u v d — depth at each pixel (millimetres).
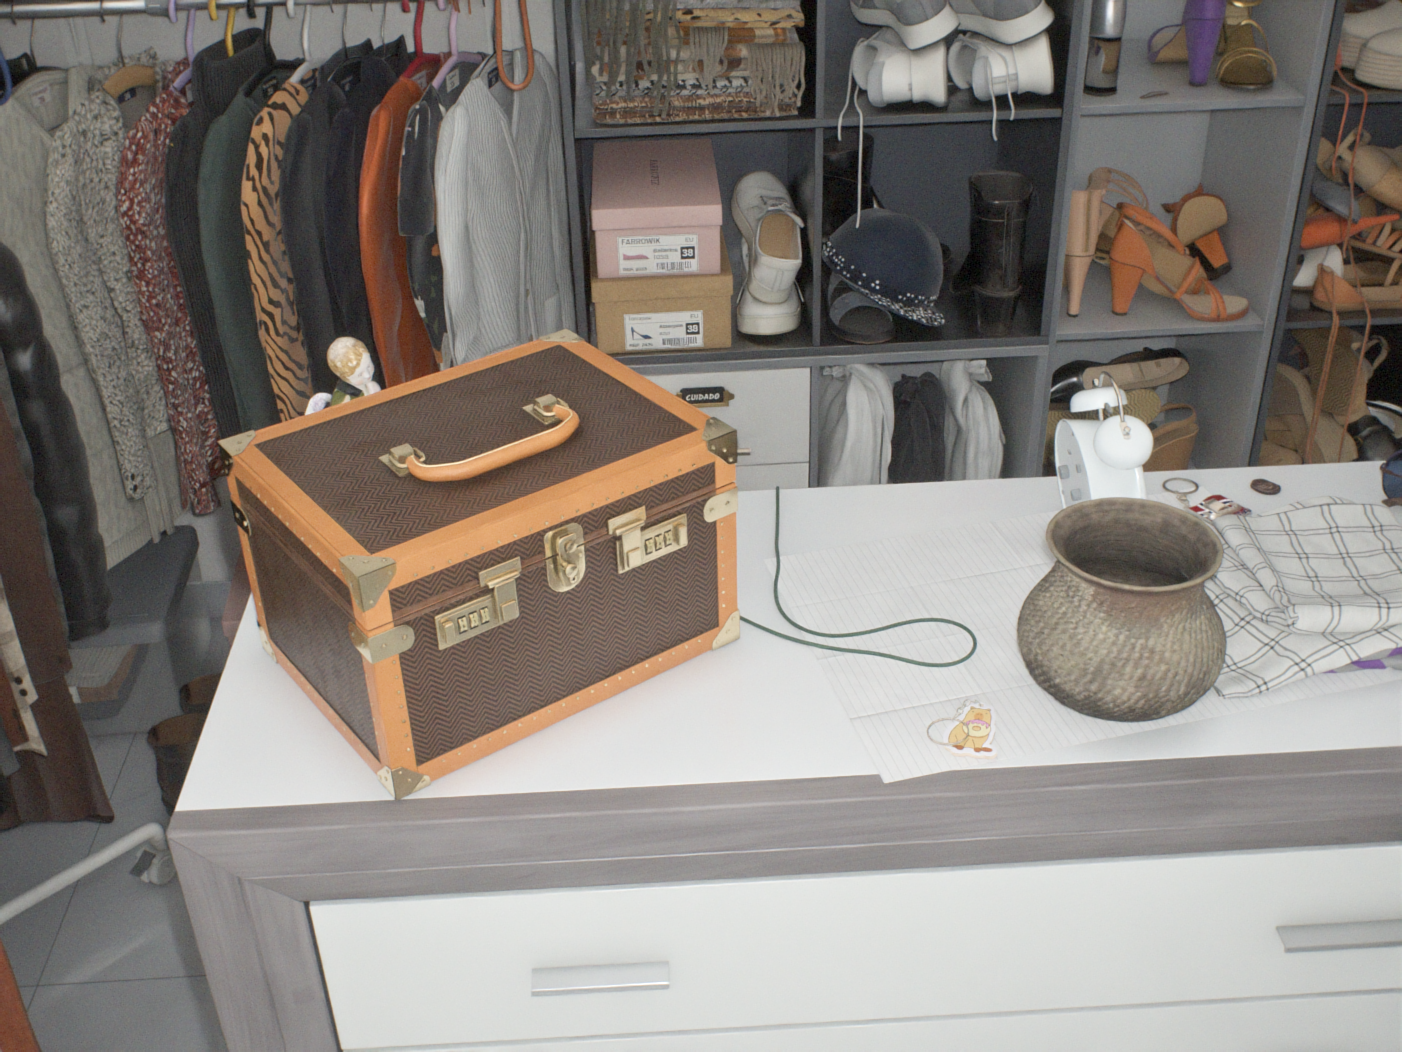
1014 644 1200
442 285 2232
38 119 2192
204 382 2308
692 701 1151
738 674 1177
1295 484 1396
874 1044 1208
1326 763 1073
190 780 1089
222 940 1097
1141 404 2556
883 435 2317
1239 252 2403
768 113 2072
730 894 1112
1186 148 2520
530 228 2352
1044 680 1093
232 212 2119
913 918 1135
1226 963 1179
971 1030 1205
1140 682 1054
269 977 1120
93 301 2158
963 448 2466
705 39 2020
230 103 2157
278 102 2116
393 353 2221
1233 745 1092
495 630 1055
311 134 2094
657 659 1166
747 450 2302
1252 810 1079
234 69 2155
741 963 1151
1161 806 1073
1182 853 1121
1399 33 2141
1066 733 1108
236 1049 1158
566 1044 1190
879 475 2341
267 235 2118
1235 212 2410
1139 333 2318
